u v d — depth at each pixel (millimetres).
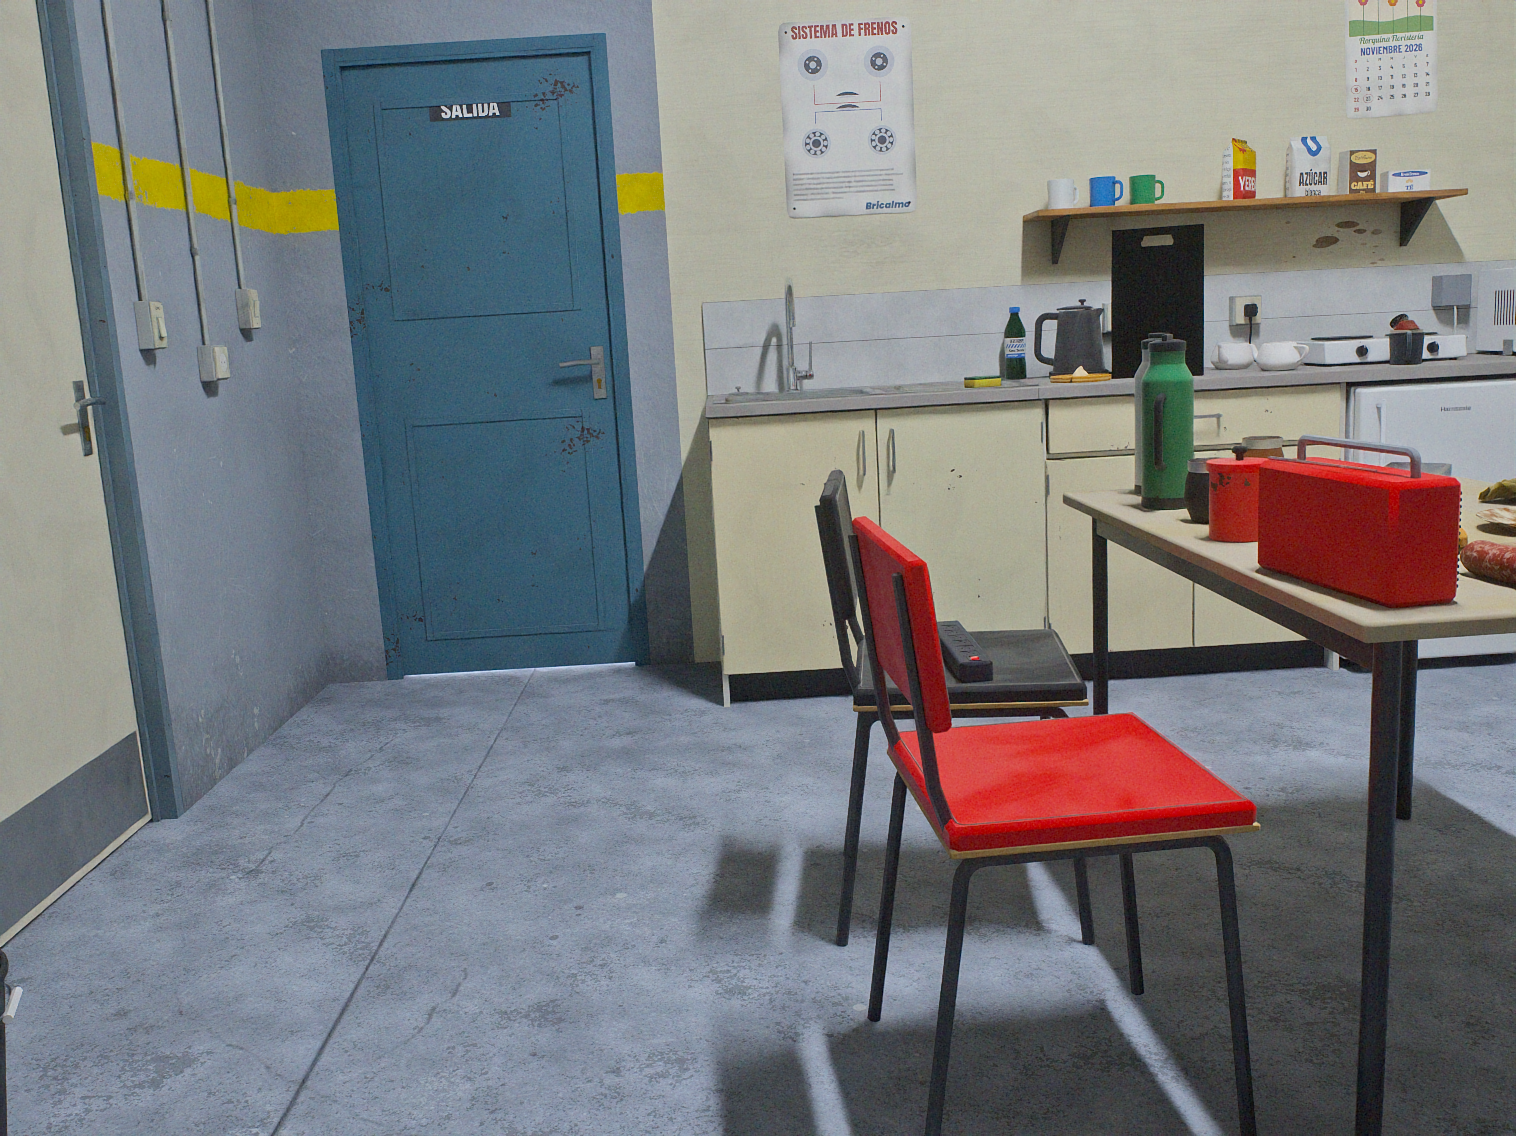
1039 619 3859
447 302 4247
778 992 2209
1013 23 4105
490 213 4199
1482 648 3842
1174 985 2154
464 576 4411
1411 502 1506
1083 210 4006
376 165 4165
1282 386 4114
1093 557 2652
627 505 4359
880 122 4150
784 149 4159
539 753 3569
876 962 2079
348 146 4153
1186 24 4115
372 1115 1914
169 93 3400
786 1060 2001
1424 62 4146
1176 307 3824
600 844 2902
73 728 2850
